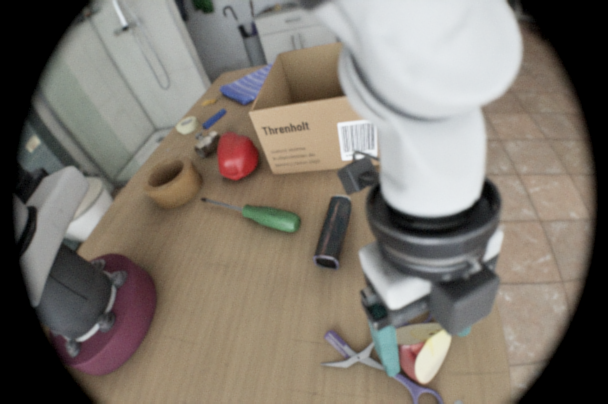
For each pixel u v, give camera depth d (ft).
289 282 1.066
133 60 6.760
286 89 1.931
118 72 7.055
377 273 0.473
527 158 4.650
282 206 1.367
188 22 8.700
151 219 1.529
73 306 0.824
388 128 0.353
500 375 0.682
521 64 7.186
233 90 2.496
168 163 1.651
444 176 0.331
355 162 0.652
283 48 7.784
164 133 8.535
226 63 9.761
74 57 5.612
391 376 0.712
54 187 0.840
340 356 0.840
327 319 0.934
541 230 3.637
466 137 0.332
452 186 0.336
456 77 0.244
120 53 6.623
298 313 0.971
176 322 1.042
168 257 1.296
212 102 2.518
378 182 0.517
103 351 0.853
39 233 0.712
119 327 0.906
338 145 1.350
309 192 1.395
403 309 0.473
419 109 0.279
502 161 4.745
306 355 0.864
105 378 0.913
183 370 0.901
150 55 6.591
